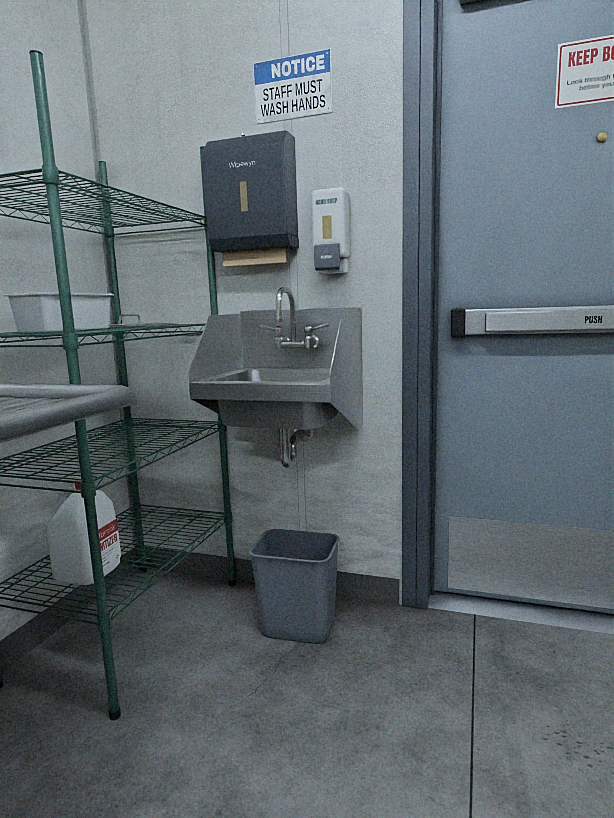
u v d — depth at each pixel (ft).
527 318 5.244
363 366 5.726
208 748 4.195
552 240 5.222
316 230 5.288
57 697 4.813
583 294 5.228
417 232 5.249
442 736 4.238
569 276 5.236
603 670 4.934
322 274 5.670
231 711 4.576
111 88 6.016
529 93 5.042
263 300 5.938
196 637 5.637
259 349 5.963
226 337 5.642
